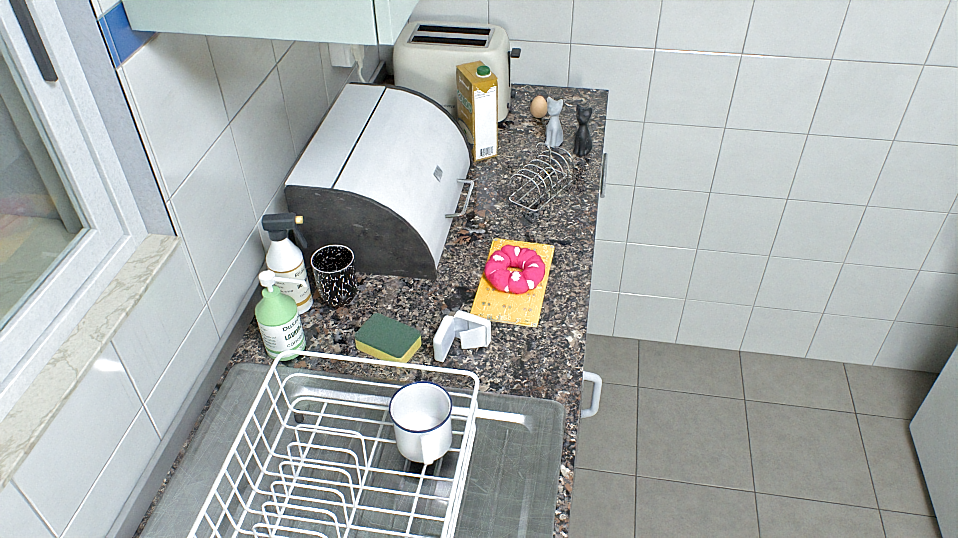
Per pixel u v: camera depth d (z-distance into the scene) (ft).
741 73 5.987
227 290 4.116
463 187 5.266
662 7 5.748
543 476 3.532
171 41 3.347
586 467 6.979
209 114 3.736
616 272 7.580
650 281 7.582
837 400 7.504
